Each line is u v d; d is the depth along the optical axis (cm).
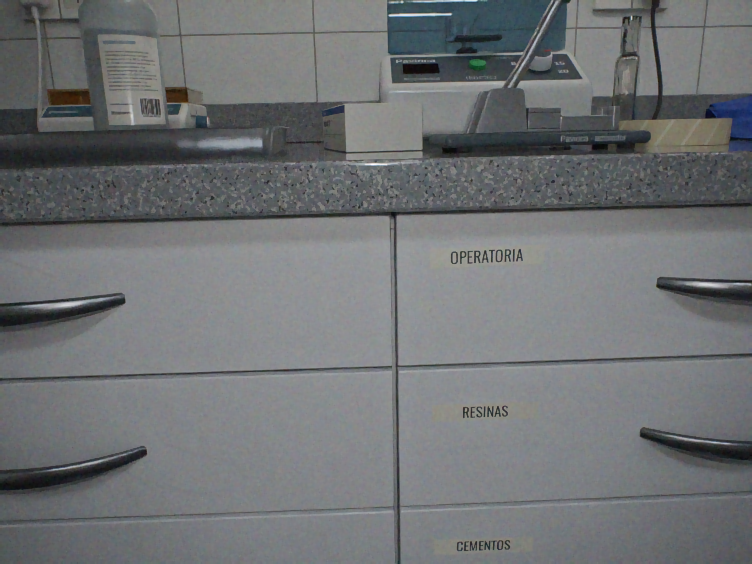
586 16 86.3
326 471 40.2
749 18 87.1
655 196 32.9
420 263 36.5
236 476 40.1
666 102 87.9
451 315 37.5
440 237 36.1
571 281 37.2
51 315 34.1
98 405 38.3
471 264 36.6
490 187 32.4
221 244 35.8
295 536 41.5
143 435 39.0
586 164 32.3
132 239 35.5
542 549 42.5
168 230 35.4
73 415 38.5
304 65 86.8
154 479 39.9
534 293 37.3
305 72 87.0
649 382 39.2
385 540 41.8
